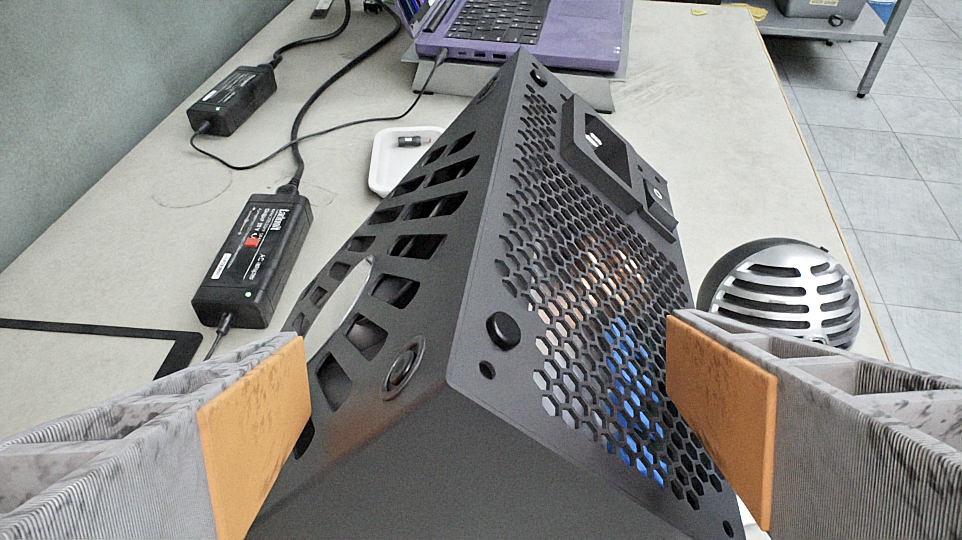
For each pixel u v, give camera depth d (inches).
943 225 67.83
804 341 2.99
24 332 17.08
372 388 3.59
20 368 16.15
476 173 4.68
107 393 15.59
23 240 20.09
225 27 30.20
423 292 3.92
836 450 2.15
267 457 3.21
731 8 35.23
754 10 87.67
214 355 16.52
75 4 21.03
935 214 69.29
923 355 54.27
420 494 3.45
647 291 5.55
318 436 3.90
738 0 91.94
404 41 31.56
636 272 5.10
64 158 21.38
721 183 22.44
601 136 6.43
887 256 63.98
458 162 5.52
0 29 18.35
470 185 4.61
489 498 3.39
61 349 16.64
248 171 22.91
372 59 29.99
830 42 102.69
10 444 2.15
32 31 19.47
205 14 28.46
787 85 92.29
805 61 98.55
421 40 25.97
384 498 3.52
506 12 28.30
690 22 33.62
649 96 27.30
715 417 3.21
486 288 3.46
